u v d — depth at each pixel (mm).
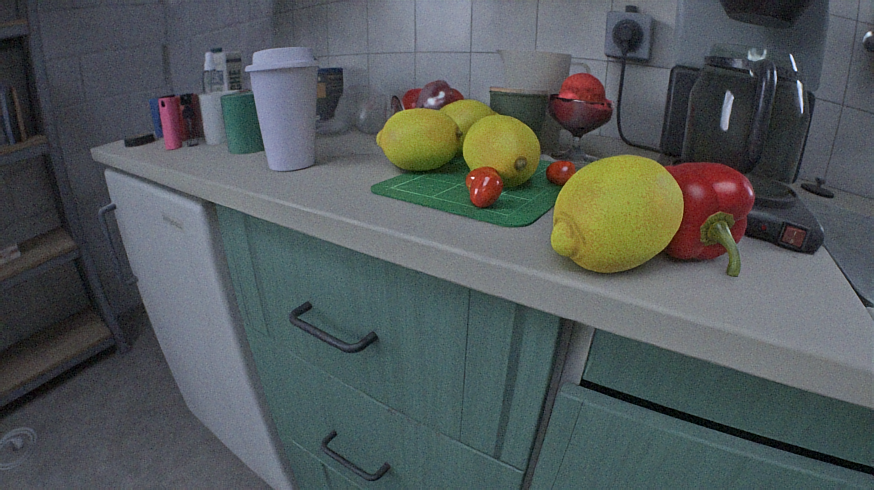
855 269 442
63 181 1072
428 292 350
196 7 1325
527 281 269
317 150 591
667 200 225
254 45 1217
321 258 416
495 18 780
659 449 280
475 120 487
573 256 251
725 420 260
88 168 1385
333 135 703
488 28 797
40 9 1009
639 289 243
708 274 260
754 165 286
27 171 1156
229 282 596
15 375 1042
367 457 544
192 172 498
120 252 1604
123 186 713
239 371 670
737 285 245
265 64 411
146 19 1402
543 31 740
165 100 613
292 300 482
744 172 310
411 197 384
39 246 1140
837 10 432
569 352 318
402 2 874
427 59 902
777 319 206
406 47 918
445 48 867
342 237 354
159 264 726
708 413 266
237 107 550
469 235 314
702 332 213
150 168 562
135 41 1397
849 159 507
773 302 224
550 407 351
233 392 745
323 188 420
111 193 791
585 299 250
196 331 733
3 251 1006
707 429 265
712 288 242
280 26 1107
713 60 322
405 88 964
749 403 244
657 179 228
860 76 448
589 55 712
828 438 213
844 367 166
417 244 310
